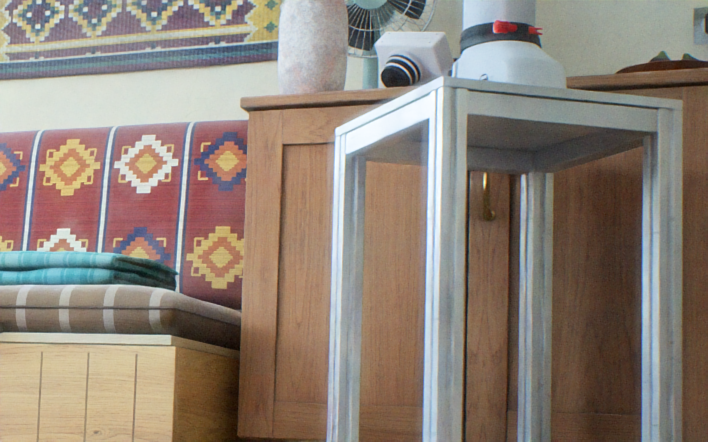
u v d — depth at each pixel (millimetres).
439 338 2012
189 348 2615
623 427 2421
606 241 2476
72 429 2590
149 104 3390
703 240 2402
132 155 3209
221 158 3117
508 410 2506
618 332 2450
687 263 2408
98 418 2570
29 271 2824
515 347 2521
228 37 3310
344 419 2342
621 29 2941
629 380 2433
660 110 2118
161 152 3178
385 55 2720
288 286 2716
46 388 2623
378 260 2647
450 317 2026
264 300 2726
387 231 2646
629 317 2445
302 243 2715
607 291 2466
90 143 3269
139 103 3402
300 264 2711
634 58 2923
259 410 2703
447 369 2017
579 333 2477
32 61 3532
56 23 3515
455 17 3095
